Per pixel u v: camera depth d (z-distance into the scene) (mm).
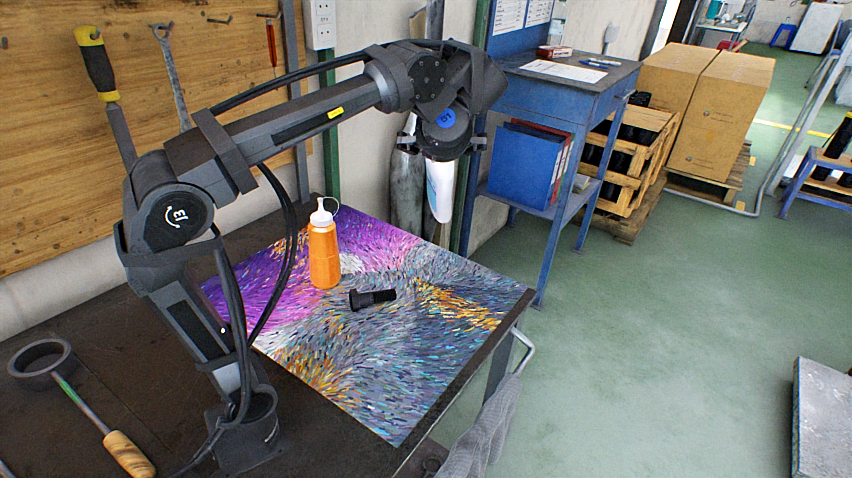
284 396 730
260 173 1088
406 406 728
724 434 1675
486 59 521
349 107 458
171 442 655
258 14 930
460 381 777
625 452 1589
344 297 930
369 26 1233
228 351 525
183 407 702
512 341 1030
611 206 2668
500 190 2110
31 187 726
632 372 1888
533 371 1857
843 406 1679
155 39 795
